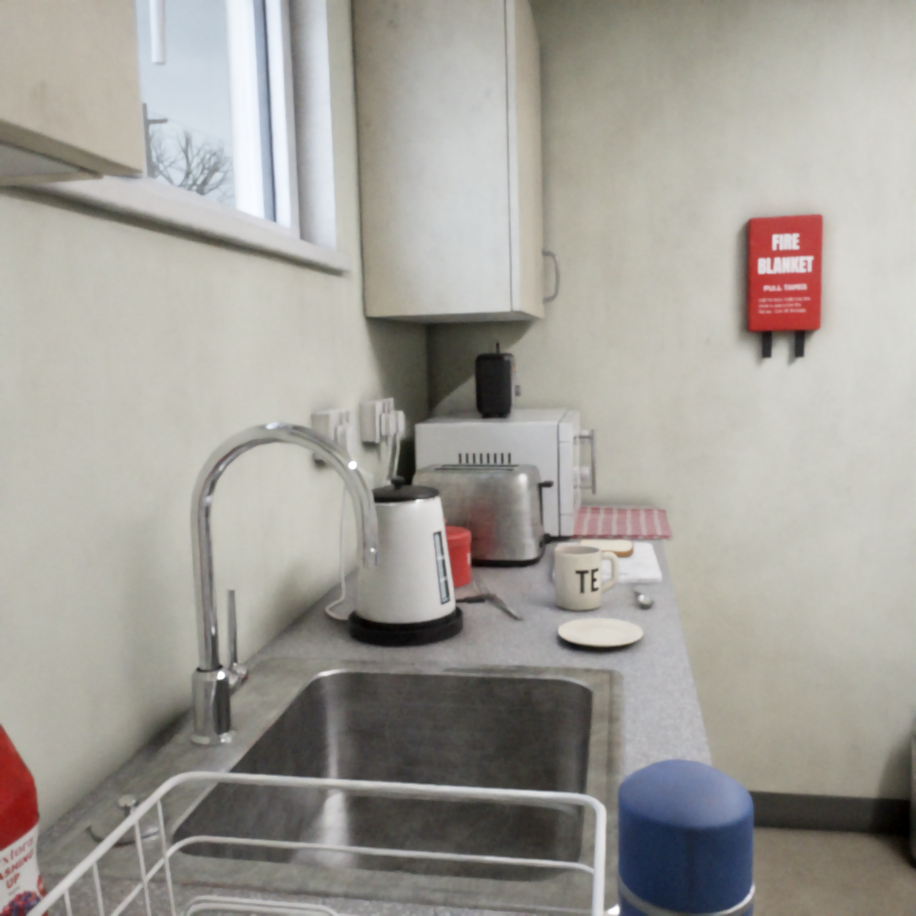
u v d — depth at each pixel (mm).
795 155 2297
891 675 2405
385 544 1336
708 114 2322
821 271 2282
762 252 2299
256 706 1112
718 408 2403
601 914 491
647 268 2393
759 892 2209
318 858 1083
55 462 858
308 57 1688
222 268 1223
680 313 2392
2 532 784
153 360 1040
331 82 1696
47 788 842
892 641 2394
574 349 2452
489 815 1171
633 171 2371
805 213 2309
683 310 2390
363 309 1896
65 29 329
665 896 417
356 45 1838
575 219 2412
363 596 1365
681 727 1021
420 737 1221
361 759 1237
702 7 2295
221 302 1219
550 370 2470
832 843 2414
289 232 1670
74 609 886
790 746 2474
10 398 795
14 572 799
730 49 2295
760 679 2467
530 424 1996
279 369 1425
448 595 1377
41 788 834
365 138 1857
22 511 810
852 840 2426
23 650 810
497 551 1789
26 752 813
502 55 1789
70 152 341
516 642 1334
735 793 430
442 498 1806
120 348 971
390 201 1863
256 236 1278
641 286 2402
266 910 667
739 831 416
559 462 1995
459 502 1798
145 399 1022
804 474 2384
